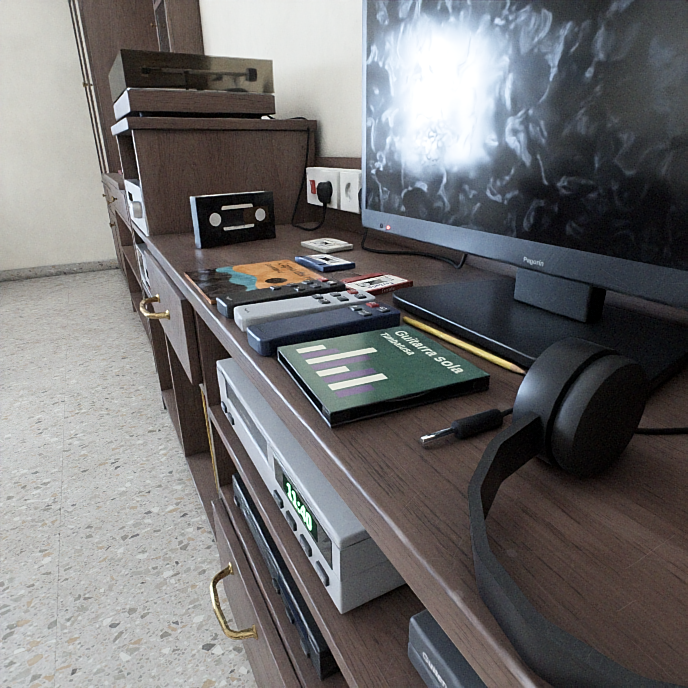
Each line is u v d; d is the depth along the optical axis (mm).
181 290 781
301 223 1309
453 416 360
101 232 3854
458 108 555
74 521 1264
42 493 1370
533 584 221
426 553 239
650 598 214
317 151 1299
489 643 197
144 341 2456
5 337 2534
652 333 470
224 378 725
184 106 1126
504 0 473
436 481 290
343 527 422
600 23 395
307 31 1225
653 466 301
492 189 532
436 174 611
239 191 1214
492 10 488
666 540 245
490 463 246
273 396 414
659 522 257
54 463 1502
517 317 519
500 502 273
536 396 275
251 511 740
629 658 189
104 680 883
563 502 272
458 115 557
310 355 436
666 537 247
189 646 942
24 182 3515
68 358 2266
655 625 202
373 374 398
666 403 375
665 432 333
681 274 376
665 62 358
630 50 378
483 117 524
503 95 495
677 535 248
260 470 623
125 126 1081
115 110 1379
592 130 418
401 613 451
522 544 244
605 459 286
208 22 1960
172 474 1443
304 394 396
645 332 473
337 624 441
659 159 374
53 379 2058
